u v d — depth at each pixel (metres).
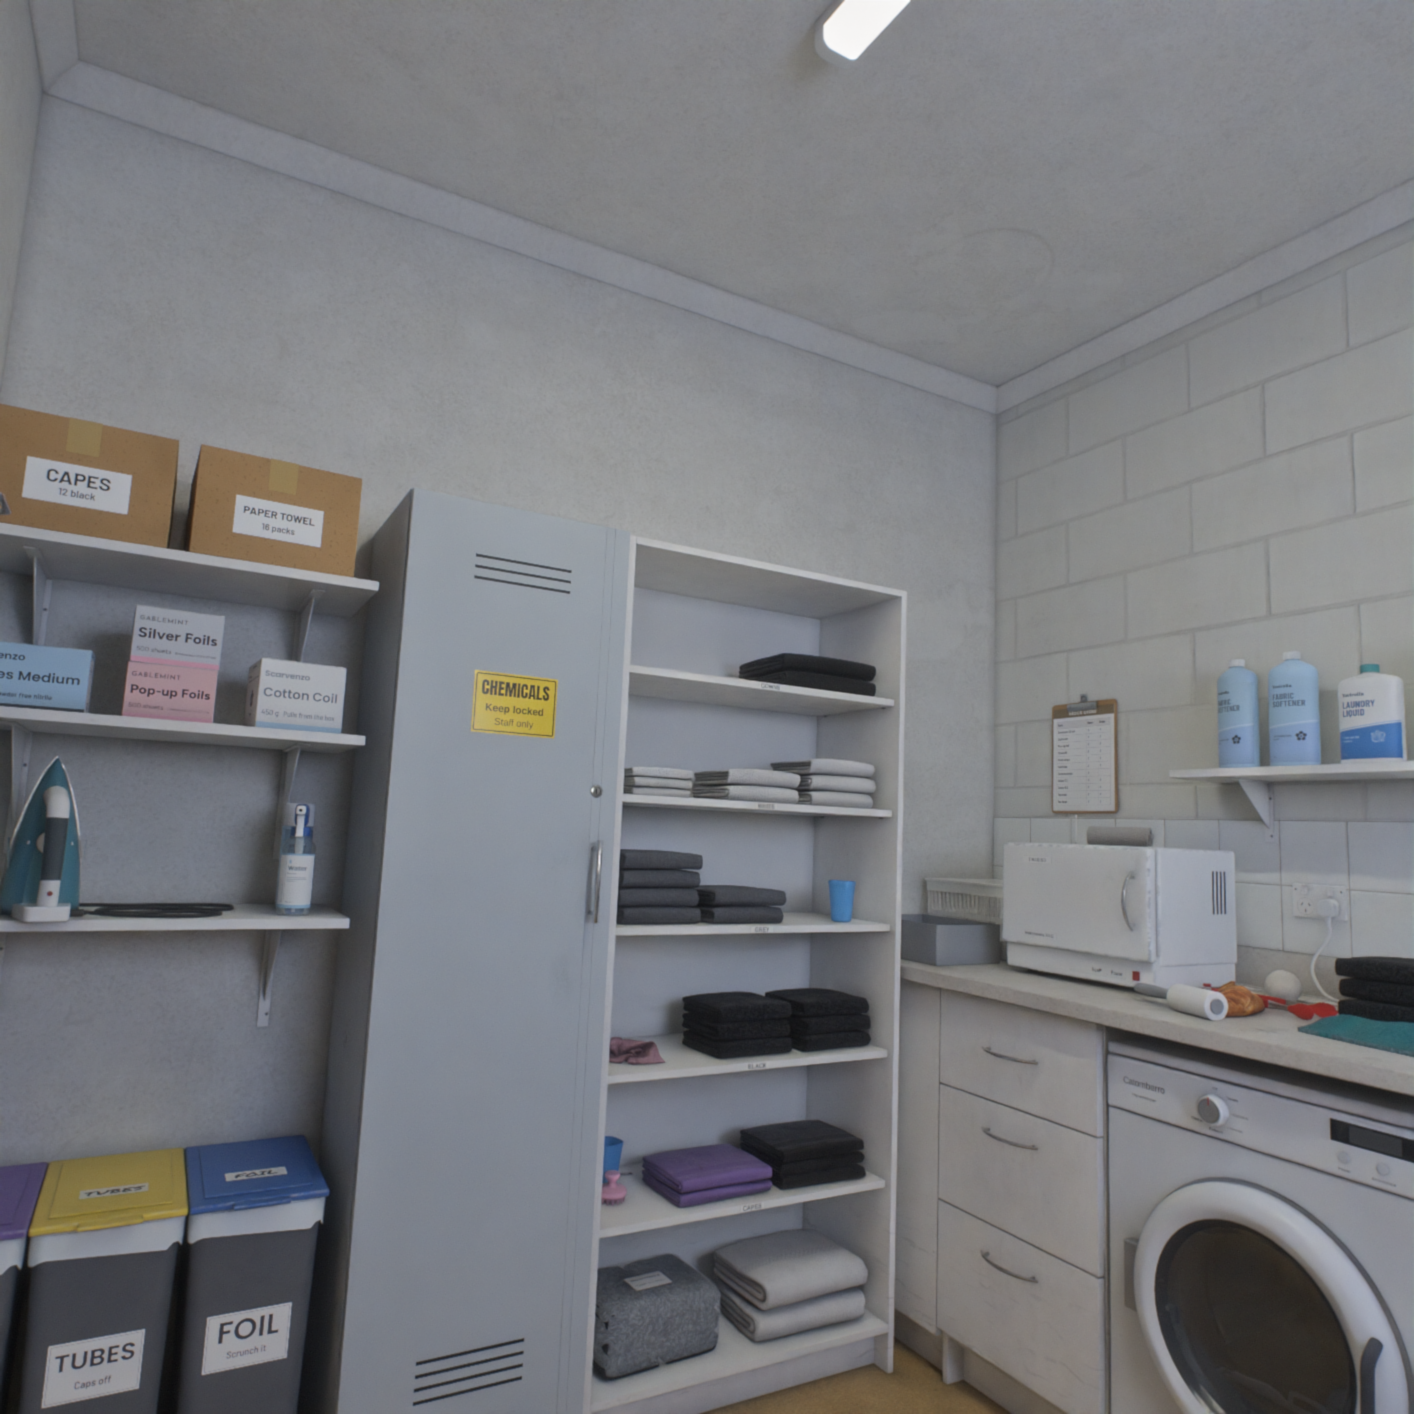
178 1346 1.700
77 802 1.878
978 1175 2.169
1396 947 2.041
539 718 1.942
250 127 2.092
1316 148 2.035
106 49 1.908
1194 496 2.560
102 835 1.893
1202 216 2.268
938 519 3.060
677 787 2.201
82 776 1.886
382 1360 1.698
